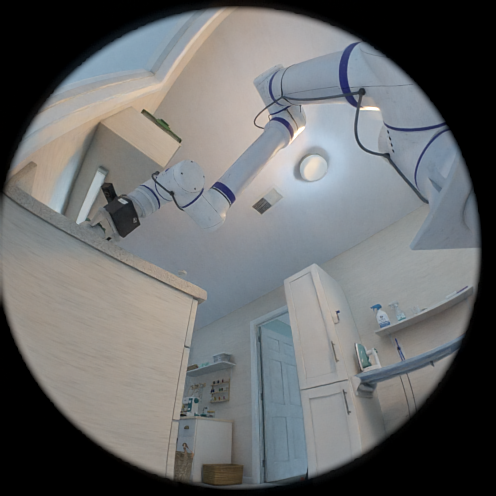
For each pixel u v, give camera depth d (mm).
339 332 1707
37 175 551
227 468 1852
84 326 396
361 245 2541
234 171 742
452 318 1461
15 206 395
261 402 2543
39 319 341
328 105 1550
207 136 1751
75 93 542
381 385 1639
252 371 2776
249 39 1260
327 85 461
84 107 564
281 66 712
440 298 1620
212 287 3302
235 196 752
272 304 3175
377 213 2261
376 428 1307
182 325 561
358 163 1875
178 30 941
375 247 2381
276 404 2619
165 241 2621
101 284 466
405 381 1511
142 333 475
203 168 1954
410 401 1384
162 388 436
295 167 1930
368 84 345
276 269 2967
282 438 2362
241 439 2319
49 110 451
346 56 363
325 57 450
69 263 436
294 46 1279
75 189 960
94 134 783
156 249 2724
